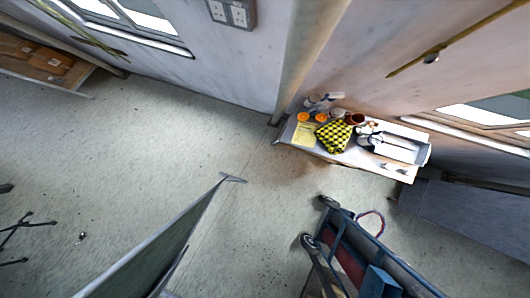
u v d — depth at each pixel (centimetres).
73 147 147.7
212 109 156.1
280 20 41.2
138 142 148.8
